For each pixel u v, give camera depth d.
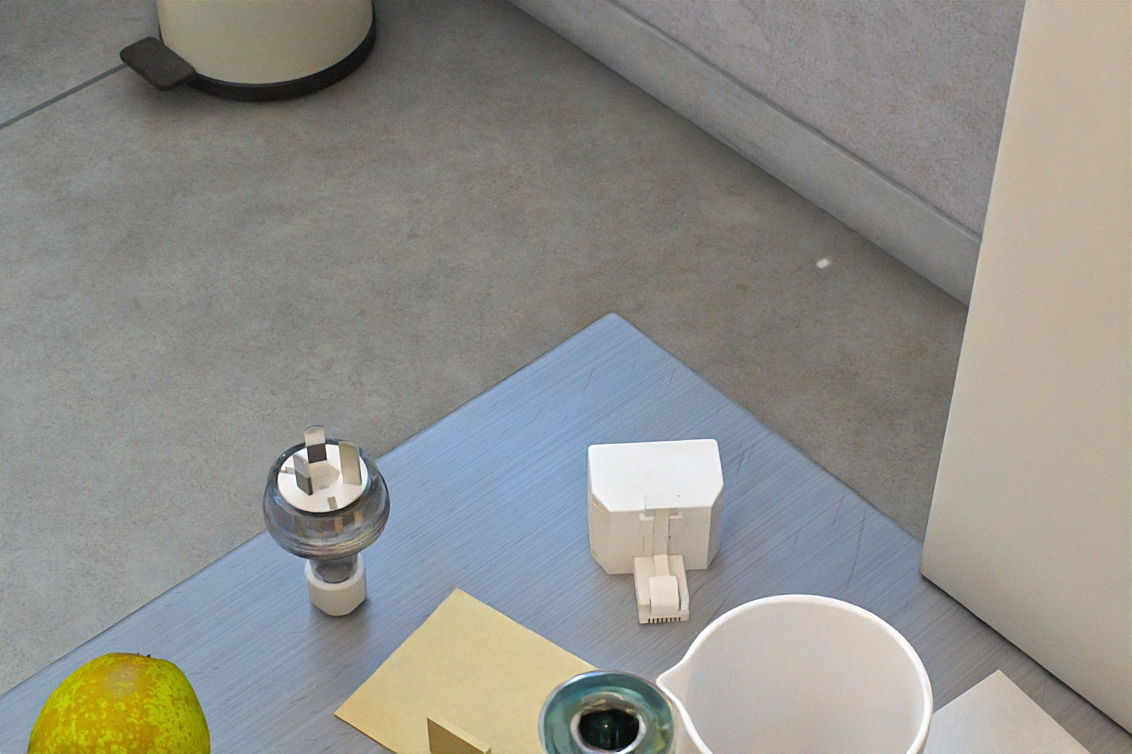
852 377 2.076
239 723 0.716
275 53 2.331
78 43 2.456
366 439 2.019
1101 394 0.634
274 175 2.289
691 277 2.175
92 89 2.395
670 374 0.831
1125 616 0.679
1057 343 0.638
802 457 0.800
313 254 2.200
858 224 2.213
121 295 2.158
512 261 2.192
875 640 0.637
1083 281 0.615
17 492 1.972
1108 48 0.561
